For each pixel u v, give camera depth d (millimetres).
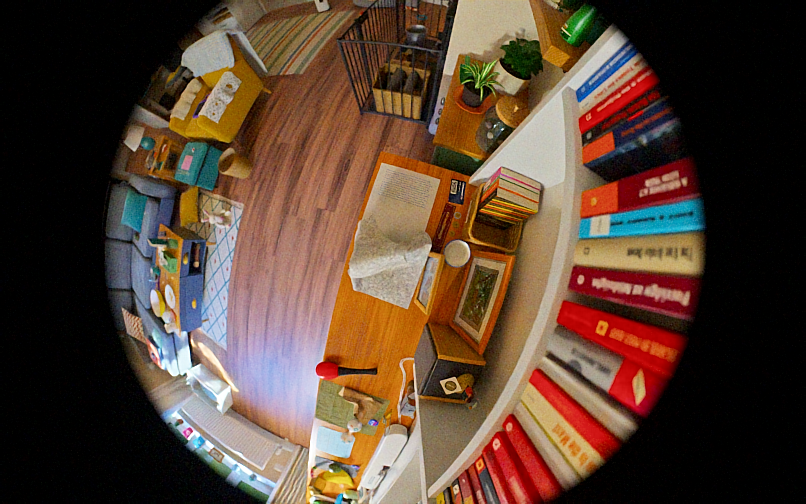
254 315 1409
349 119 1462
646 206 82
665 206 63
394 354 669
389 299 672
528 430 120
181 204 1323
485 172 558
